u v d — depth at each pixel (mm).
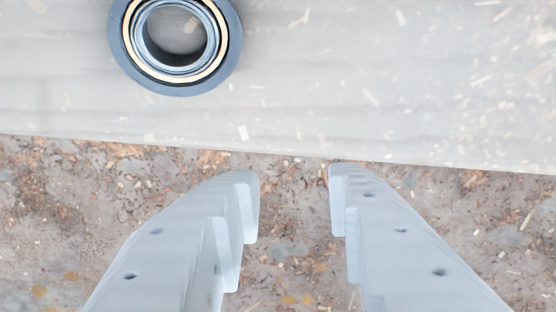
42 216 1316
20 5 188
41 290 1415
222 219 102
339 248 1335
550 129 203
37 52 196
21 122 208
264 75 197
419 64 194
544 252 1325
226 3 179
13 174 1268
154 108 204
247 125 206
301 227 1311
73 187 1279
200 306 93
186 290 88
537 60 192
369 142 208
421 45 191
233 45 185
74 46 194
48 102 204
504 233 1304
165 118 205
